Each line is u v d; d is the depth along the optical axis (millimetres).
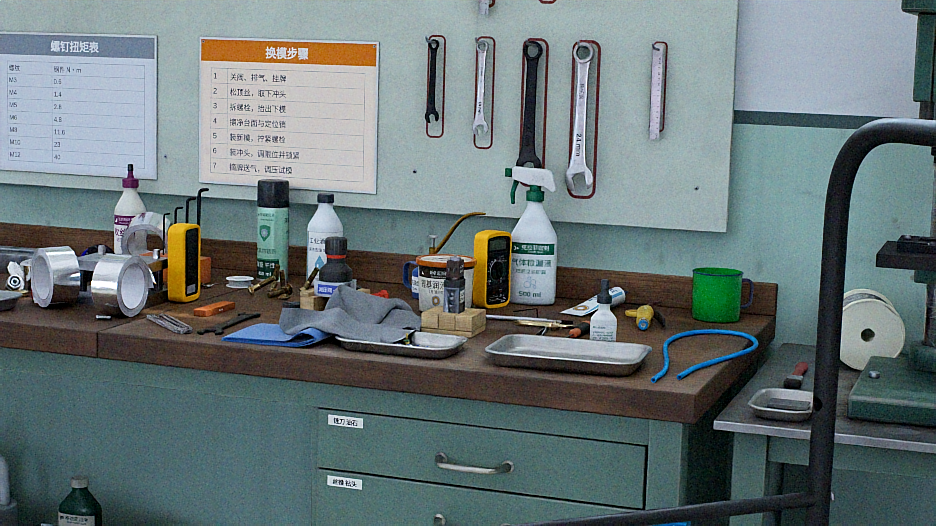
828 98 2826
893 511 2879
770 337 2857
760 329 2758
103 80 3291
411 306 2890
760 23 2851
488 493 2419
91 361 2632
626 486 2341
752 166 2888
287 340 2487
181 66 3227
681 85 2878
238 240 3273
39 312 2722
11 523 3395
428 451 2445
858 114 2812
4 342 2633
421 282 2807
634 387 2269
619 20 2903
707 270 2873
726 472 2899
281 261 3125
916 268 2298
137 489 3437
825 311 1897
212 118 3214
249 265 3249
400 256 3131
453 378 2361
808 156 2851
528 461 2390
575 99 2950
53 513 3523
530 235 2917
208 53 3198
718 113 2862
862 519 2901
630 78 2909
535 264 2921
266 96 3166
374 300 2708
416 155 3074
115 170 3308
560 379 2308
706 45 2853
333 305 2658
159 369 2588
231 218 3272
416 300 2956
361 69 3087
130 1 3249
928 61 2284
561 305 2946
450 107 3038
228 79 3190
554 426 2363
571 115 2956
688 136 2886
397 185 3096
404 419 2453
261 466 3323
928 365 2490
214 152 3222
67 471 3495
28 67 3351
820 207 2855
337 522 2516
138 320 2675
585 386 2291
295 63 3134
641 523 1832
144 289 2737
